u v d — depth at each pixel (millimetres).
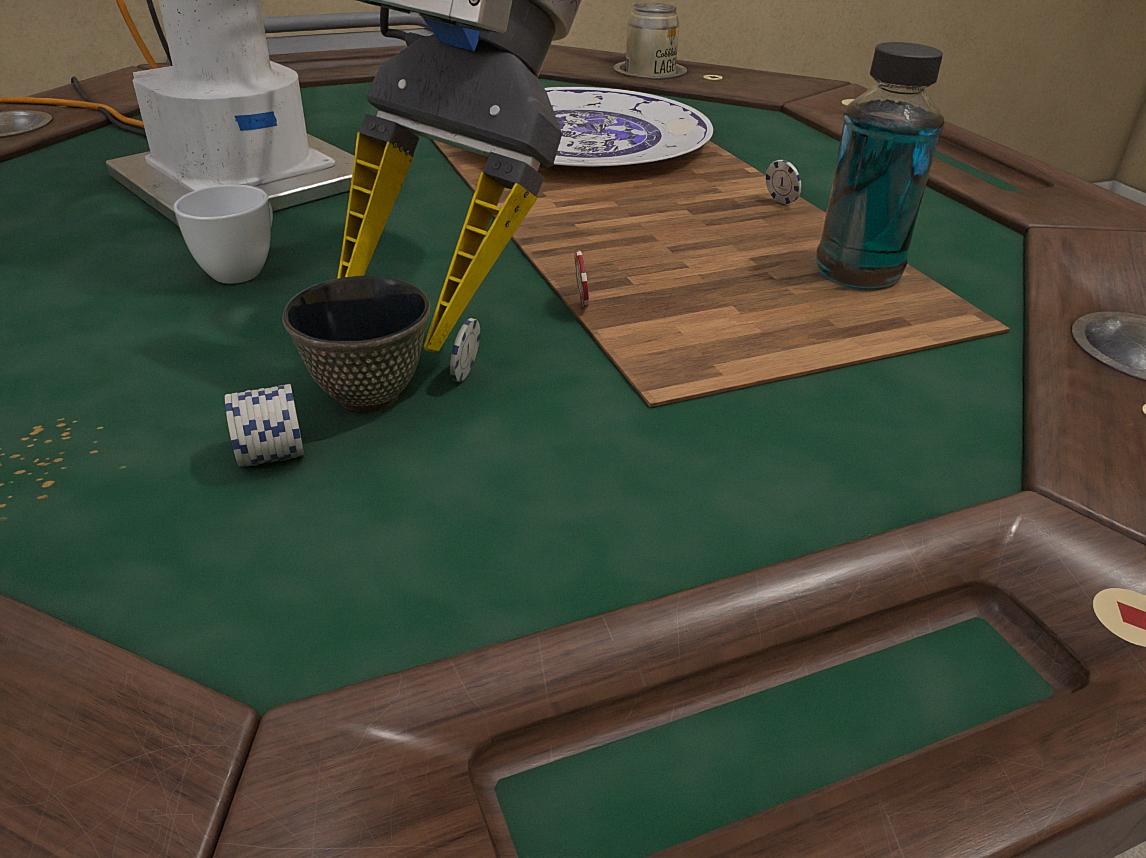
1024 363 558
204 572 393
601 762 325
